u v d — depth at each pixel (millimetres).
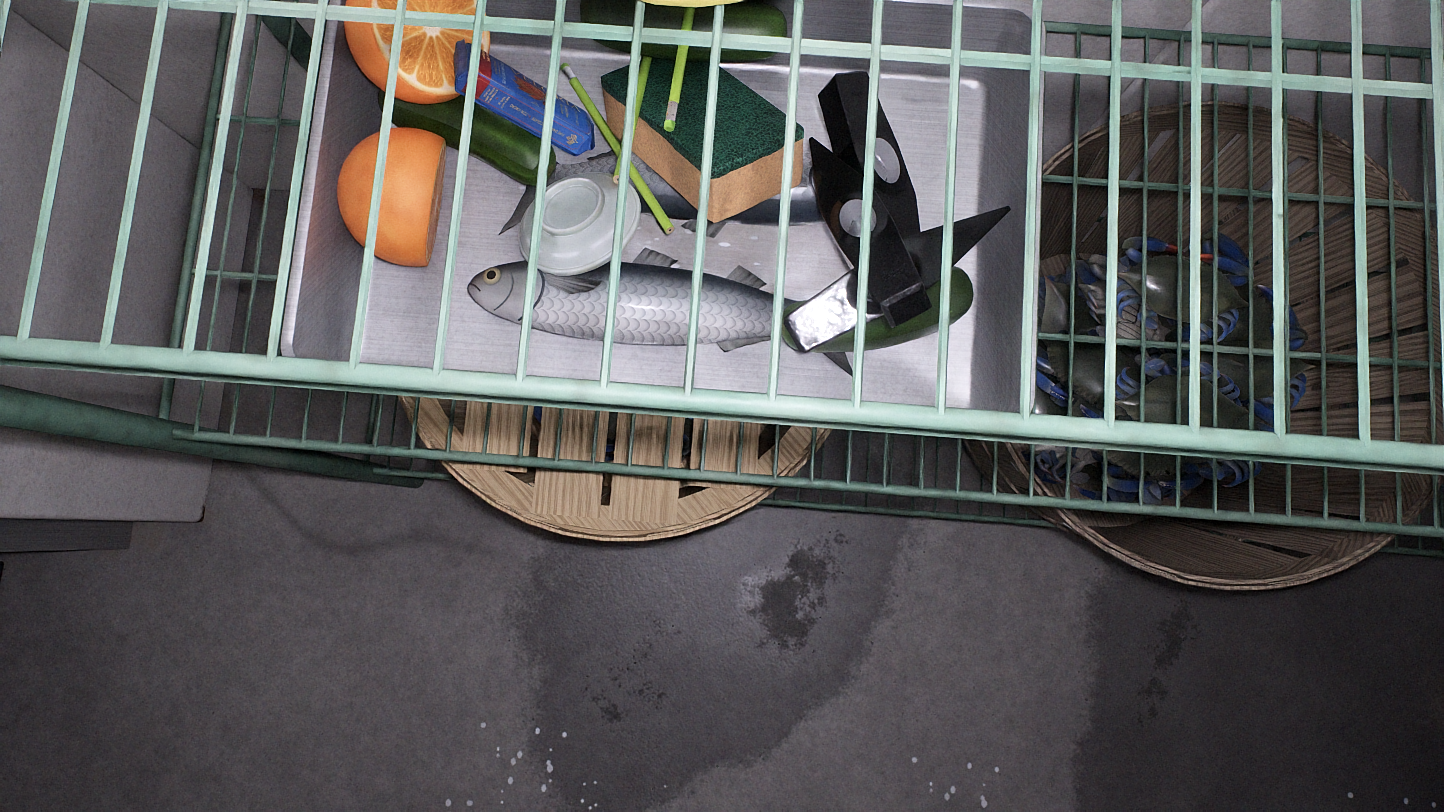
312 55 319
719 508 809
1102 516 1102
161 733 1269
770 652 1283
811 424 329
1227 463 938
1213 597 1293
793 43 319
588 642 1286
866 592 1295
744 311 677
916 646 1284
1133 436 300
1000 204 686
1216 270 720
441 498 1313
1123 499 1011
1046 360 976
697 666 1281
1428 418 854
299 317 627
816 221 689
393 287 715
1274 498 978
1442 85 317
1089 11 769
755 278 695
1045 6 767
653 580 1297
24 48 918
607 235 650
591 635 1287
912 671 1280
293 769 1263
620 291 663
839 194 614
